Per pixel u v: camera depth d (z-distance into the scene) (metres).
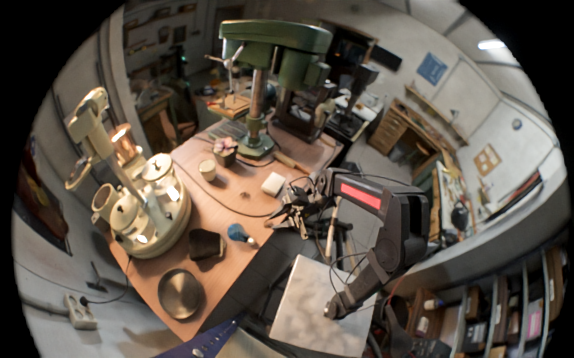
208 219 0.575
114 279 0.638
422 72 1.494
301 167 0.738
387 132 2.390
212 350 0.170
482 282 0.741
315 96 0.665
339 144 0.918
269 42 0.285
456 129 1.692
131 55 1.085
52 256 0.169
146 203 0.451
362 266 1.759
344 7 1.093
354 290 0.362
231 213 0.604
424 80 1.591
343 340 0.500
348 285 0.393
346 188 0.353
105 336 0.270
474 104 1.196
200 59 2.797
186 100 1.347
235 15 2.034
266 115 0.902
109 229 0.449
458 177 1.458
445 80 1.304
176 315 0.420
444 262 0.924
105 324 0.316
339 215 1.958
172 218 0.460
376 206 0.276
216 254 0.512
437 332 1.011
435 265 0.999
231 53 0.361
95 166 0.700
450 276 0.957
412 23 0.778
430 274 1.093
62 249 0.258
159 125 1.374
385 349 1.252
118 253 0.432
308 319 0.511
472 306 0.671
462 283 0.866
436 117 1.958
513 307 0.315
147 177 0.356
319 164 0.802
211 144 0.721
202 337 0.187
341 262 1.061
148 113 1.018
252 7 1.476
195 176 0.633
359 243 1.867
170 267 0.478
